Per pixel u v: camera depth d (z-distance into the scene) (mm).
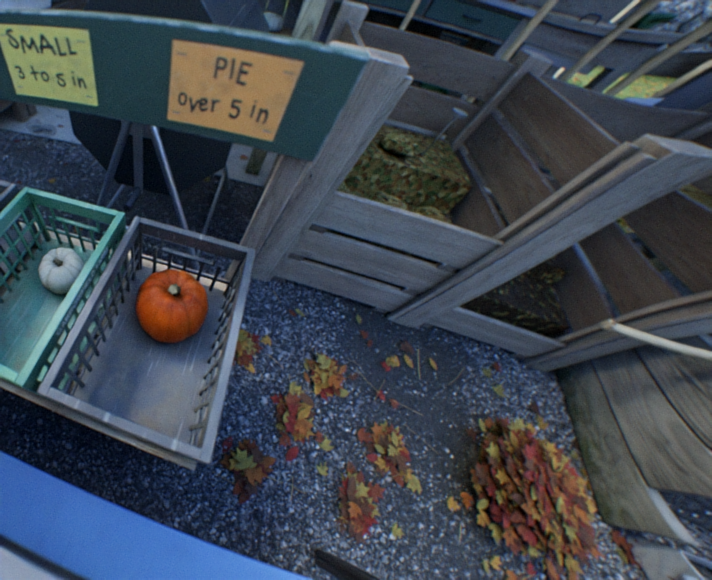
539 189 675
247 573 554
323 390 985
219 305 588
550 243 631
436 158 976
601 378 838
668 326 639
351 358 1058
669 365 681
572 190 555
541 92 705
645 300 712
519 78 785
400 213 782
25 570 161
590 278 888
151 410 474
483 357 1058
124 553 573
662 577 620
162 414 471
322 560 703
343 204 832
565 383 957
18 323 558
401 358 1058
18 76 379
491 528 689
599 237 882
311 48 248
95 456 869
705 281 615
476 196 903
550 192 642
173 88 326
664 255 693
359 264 997
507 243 702
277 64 269
